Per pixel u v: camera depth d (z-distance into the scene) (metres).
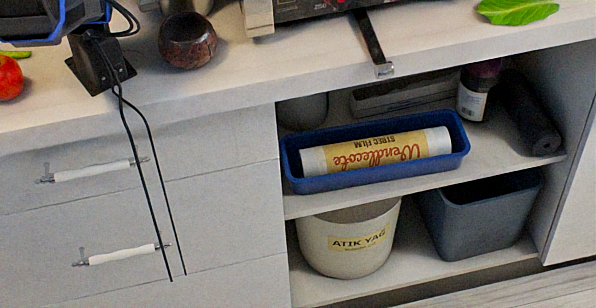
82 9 1.107
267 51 1.291
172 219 1.397
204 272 1.663
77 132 1.237
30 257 1.501
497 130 1.765
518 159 1.713
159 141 1.353
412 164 1.640
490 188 2.087
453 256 1.940
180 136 1.356
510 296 2.024
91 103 1.232
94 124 1.233
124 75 1.257
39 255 1.503
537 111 1.709
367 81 1.298
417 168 1.667
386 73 1.228
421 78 1.824
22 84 1.237
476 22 1.313
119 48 1.219
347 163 1.652
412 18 1.325
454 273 1.956
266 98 1.275
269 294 1.780
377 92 1.823
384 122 1.711
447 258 1.952
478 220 1.837
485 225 1.863
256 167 1.457
